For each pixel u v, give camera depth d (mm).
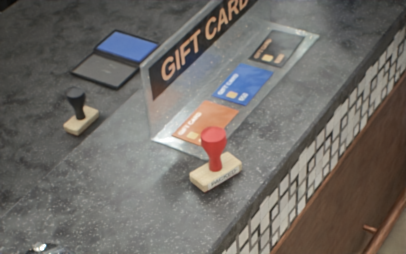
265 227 1426
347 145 1679
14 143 1322
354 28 1193
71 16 1585
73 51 1499
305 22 1212
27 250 918
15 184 1252
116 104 1379
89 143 1044
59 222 946
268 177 981
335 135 1584
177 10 1577
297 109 1068
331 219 1787
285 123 1049
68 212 957
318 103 1074
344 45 1164
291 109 1069
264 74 1115
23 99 1404
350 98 1582
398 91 1888
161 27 1538
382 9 1225
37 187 991
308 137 1046
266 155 1008
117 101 1385
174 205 955
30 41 1531
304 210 1574
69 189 985
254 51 1155
